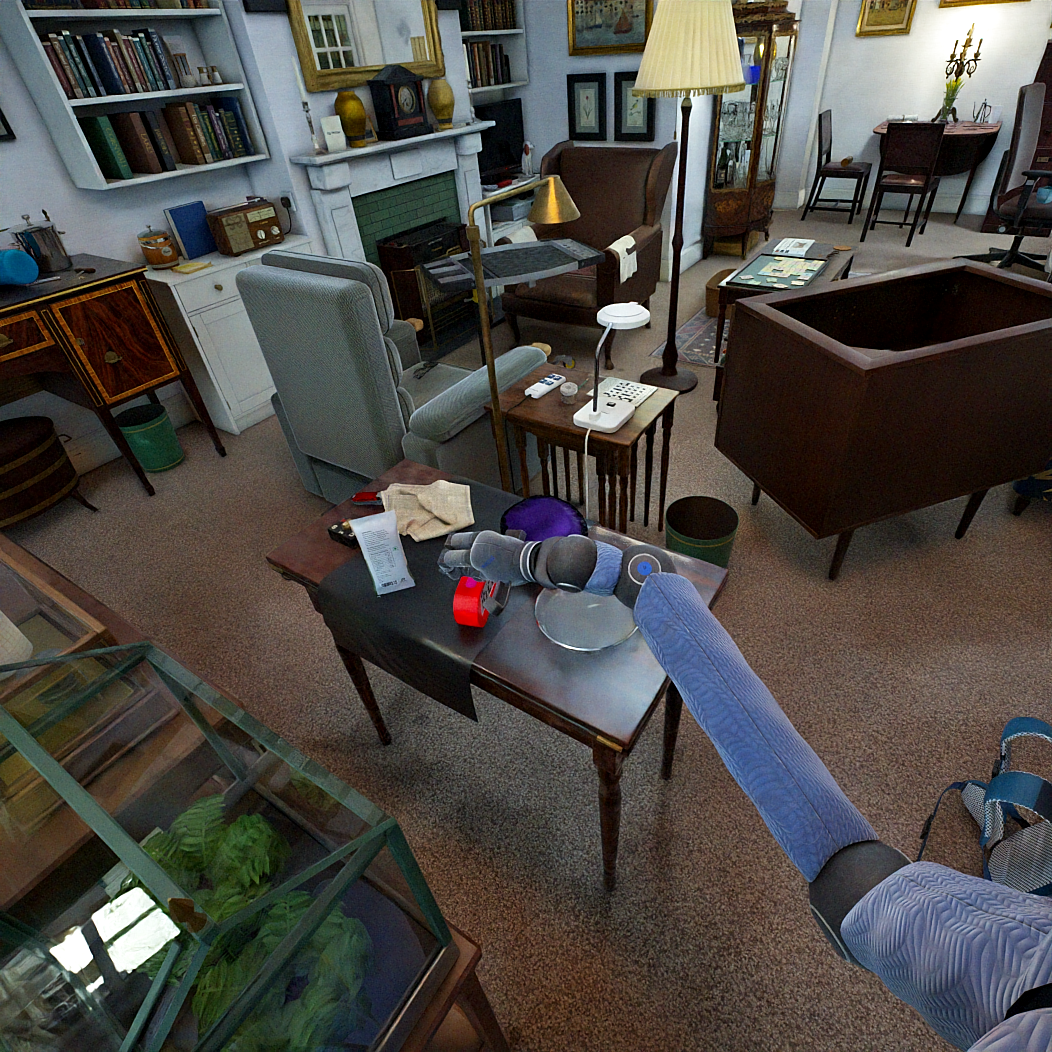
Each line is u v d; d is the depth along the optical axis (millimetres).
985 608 1963
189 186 2994
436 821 1530
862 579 2097
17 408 2689
